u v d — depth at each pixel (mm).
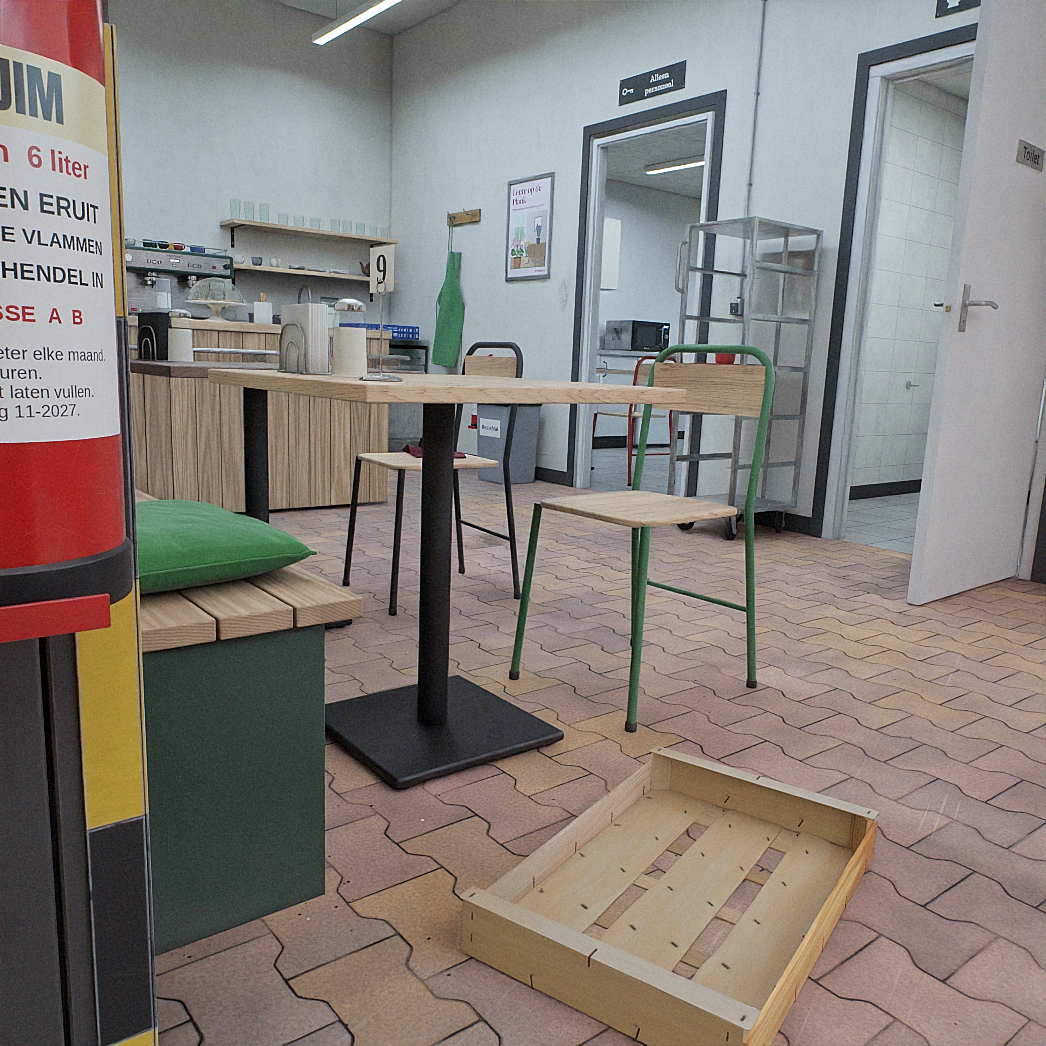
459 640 2493
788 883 1365
